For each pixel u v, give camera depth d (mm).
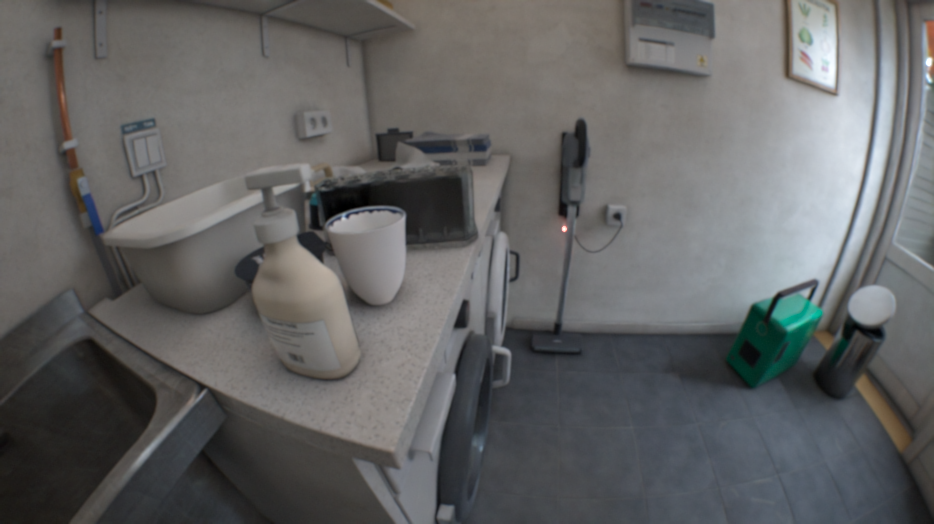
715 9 769
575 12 938
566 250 1272
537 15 975
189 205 428
